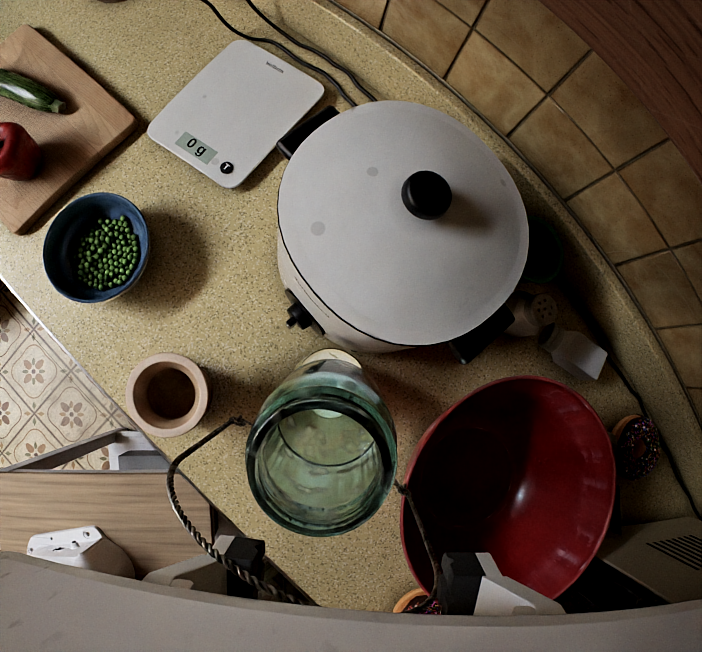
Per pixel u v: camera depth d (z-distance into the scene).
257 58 0.519
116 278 0.562
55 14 0.553
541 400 0.450
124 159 0.567
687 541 0.416
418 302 0.354
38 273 0.593
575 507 0.455
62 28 0.555
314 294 0.380
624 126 0.267
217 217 0.563
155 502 0.747
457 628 0.073
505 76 0.347
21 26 0.539
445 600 0.113
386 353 0.558
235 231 0.563
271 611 0.084
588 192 0.381
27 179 0.550
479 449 0.551
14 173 0.514
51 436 1.571
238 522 0.595
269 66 0.519
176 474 0.740
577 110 0.304
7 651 0.068
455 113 0.443
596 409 0.532
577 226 0.432
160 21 0.541
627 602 0.339
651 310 0.412
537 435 0.501
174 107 0.537
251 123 0.530
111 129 0.543
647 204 0.311
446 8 0.324
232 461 0.589
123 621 0.080
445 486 0.559
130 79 0.555
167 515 0.747
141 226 0.543
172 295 0.578
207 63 0.543
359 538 0.581
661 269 0.353
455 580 0.108
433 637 0.071
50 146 0.553
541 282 0.431
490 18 0.292
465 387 0.551
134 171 0.567
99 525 0.761
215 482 0.593
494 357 0.543
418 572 0.444
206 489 0.595
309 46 0.526
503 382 0.408
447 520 0.562
